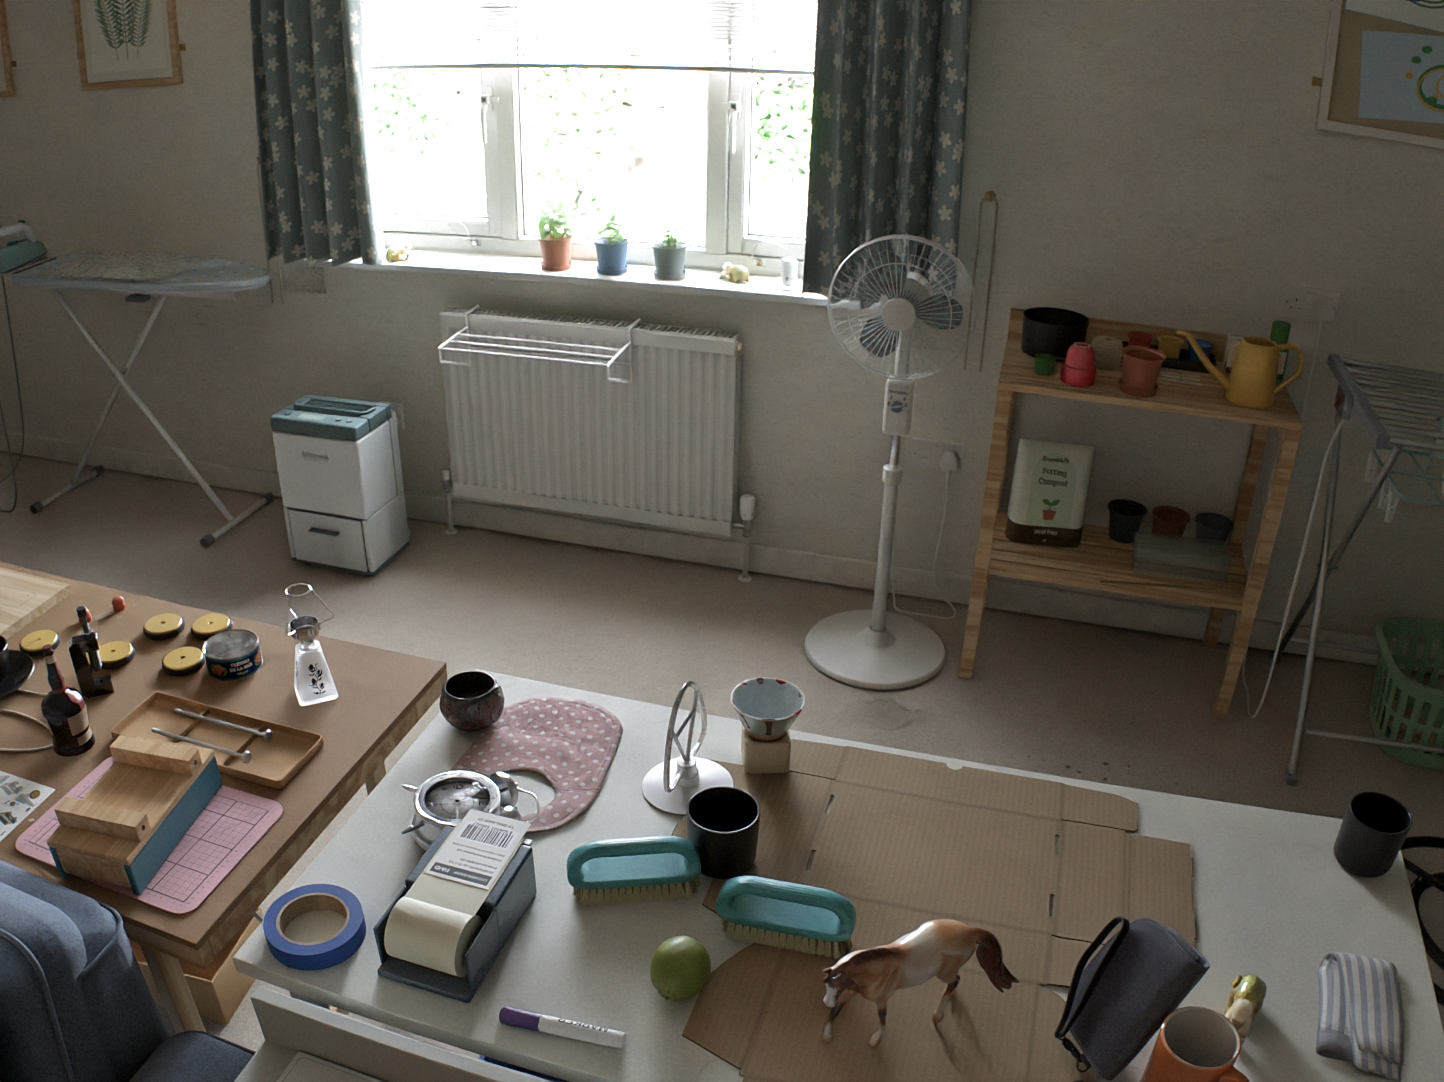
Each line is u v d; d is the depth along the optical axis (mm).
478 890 1200
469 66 3129
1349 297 2621
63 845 1246
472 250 3484
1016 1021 1118
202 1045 1211
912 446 3166
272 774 1475
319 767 1496
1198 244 2695
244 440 3920
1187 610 3110
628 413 3299
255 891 1310
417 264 3361
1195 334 2779
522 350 3316
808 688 2949
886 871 1326
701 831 1283
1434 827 2373
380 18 3150
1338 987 1116
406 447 3712
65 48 3448
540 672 3011
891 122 2733
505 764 1506
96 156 3597
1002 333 2957
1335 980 1125
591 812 1427
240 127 3381
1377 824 1311
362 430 3244
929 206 2836
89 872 1258
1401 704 2540
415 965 1182
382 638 3151
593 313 3298
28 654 1705
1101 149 2674
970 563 3274
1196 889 1280
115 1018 1158
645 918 1265
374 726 1580
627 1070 1077
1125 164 2671
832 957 1207
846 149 2749
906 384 2720
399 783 1471
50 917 1095
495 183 3375
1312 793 2516
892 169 2805
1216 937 1209
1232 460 2901
